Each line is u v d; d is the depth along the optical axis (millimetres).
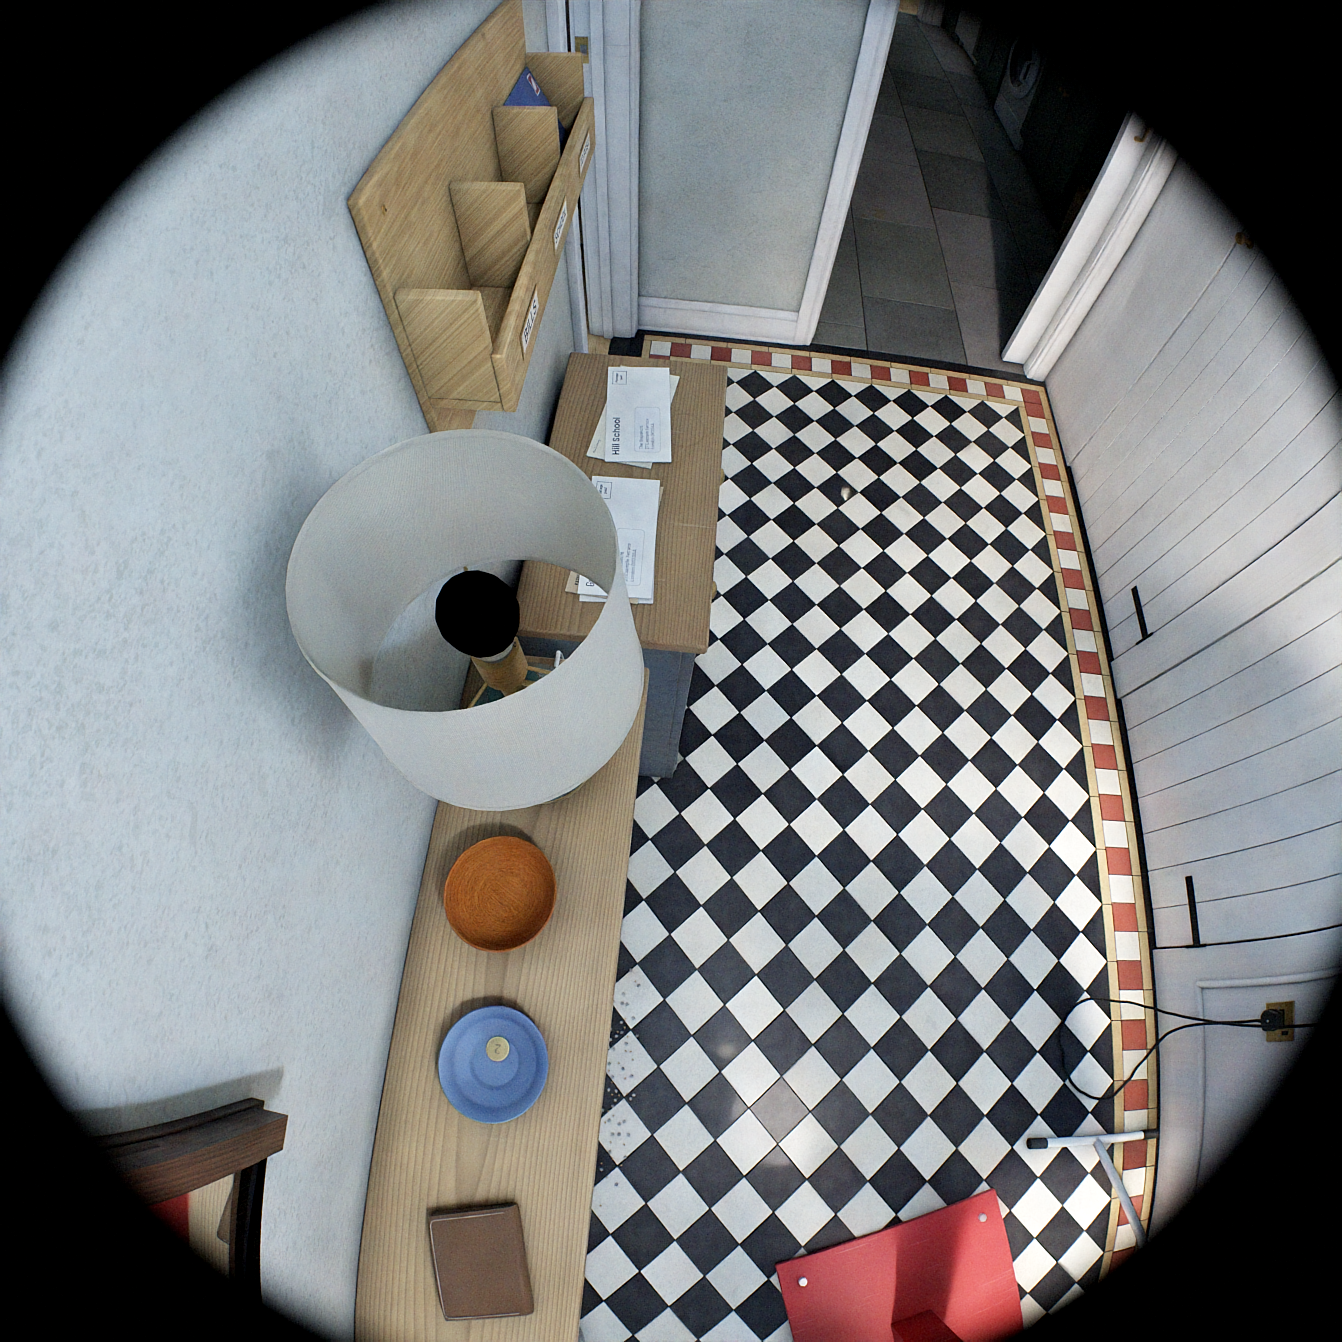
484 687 517
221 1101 361
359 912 564
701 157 1768
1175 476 1626
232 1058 376
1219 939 1329
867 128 1632
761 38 1443
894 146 3018
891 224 2703
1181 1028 1350
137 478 272
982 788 1702
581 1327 1194
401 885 662
